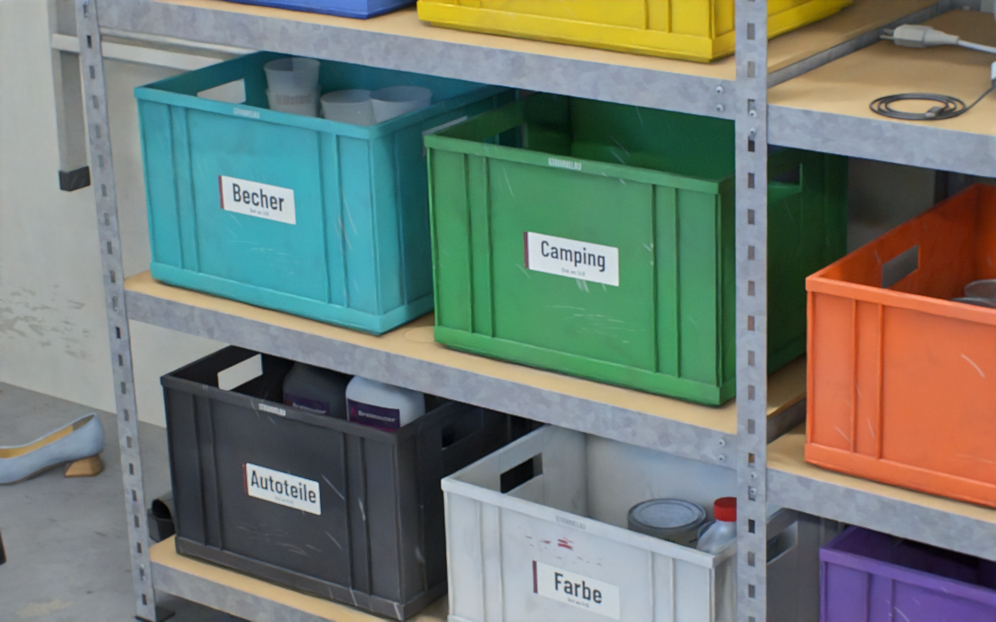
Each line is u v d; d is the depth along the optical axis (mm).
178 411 3169
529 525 2859
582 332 2716
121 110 3793
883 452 2486
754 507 2576
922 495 2469
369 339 2892
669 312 2634
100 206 3086
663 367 2662
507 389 2749
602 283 2678
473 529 2922
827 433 2522
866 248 2556
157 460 3827
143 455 3849
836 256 2807
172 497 3488
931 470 2455
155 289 3103
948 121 2324
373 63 2725
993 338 2366
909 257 2982
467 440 3081
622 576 2787
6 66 3932
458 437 3270
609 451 3127
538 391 2720
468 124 2816
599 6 2565
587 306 2701
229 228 3009
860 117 2353
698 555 2696
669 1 2503
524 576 2890
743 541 2599
